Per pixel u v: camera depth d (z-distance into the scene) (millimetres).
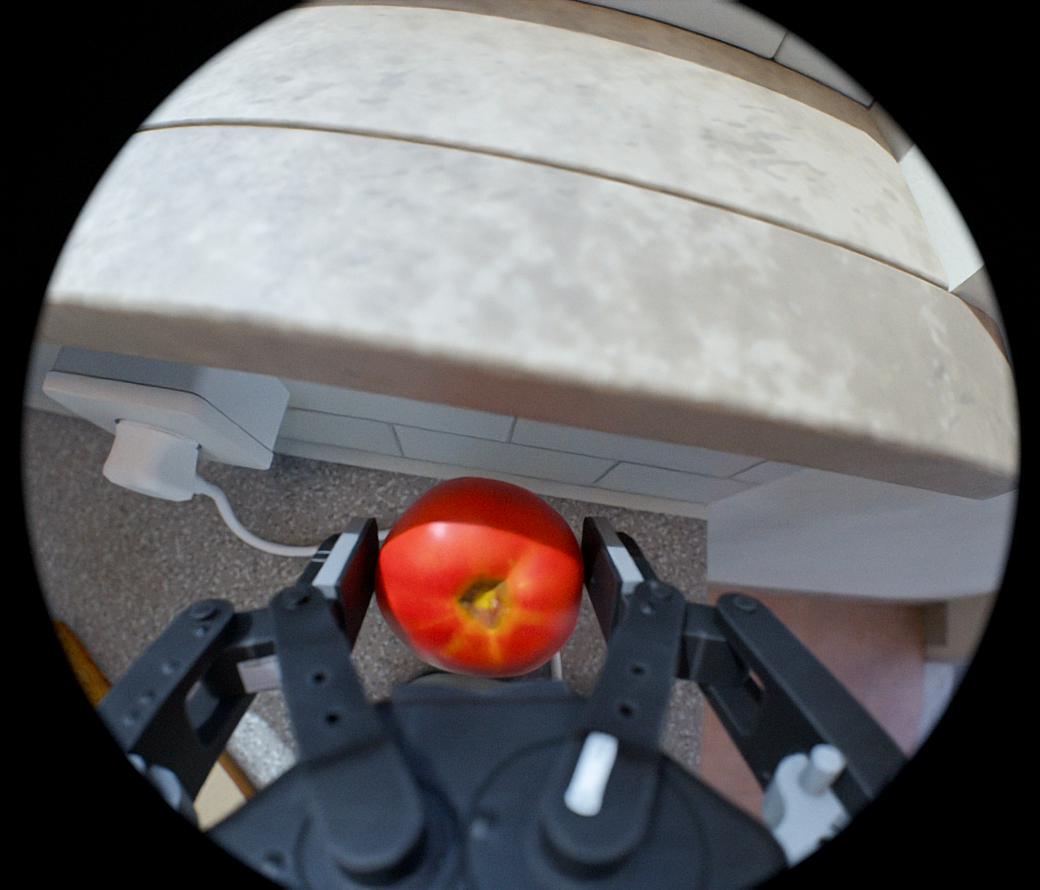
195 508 306
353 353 84
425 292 85
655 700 65
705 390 86
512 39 118
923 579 760
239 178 88
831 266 104
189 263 80
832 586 1014
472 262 88
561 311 87
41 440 300
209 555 298
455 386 92
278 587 298
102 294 76
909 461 97
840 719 65
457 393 95
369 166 94
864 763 56
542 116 107
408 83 105
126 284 77
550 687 76
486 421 246
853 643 1265
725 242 101
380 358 84
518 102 107
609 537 125
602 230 96
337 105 99
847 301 101
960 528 372
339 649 73
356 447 330
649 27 134
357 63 106
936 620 1265
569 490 348
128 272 78
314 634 82
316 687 65
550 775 59
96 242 79
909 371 97
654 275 94
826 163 120
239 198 87
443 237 89
